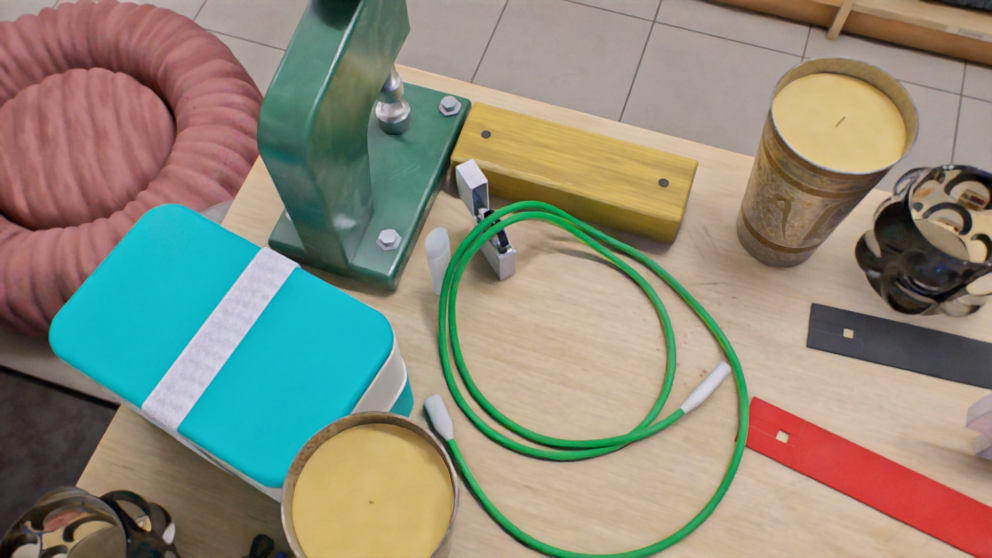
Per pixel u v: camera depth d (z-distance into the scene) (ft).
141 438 1.867
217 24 5.669
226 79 4.637
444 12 5.662
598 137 2.037
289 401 1.487
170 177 4.359
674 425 1.848
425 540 1.350
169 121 4.715
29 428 4.477
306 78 1.558
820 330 1.926
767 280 1.992
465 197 1.928
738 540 1.740
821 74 1.727
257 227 2.091
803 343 1.922
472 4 5.686
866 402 1.859
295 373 1.509
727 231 2.051
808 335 1.922
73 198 4.395
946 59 5.382
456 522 1.770
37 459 4.404
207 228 1.644
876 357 1.894
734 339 1.930
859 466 1.791
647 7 5.634
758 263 2.012
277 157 1.588
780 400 1.866
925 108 5.223
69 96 4.635
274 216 2.103
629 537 1.748
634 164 2.001
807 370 1.894
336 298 1.571
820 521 1.752
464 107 2.145
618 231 2.059
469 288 2.004
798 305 1.963
